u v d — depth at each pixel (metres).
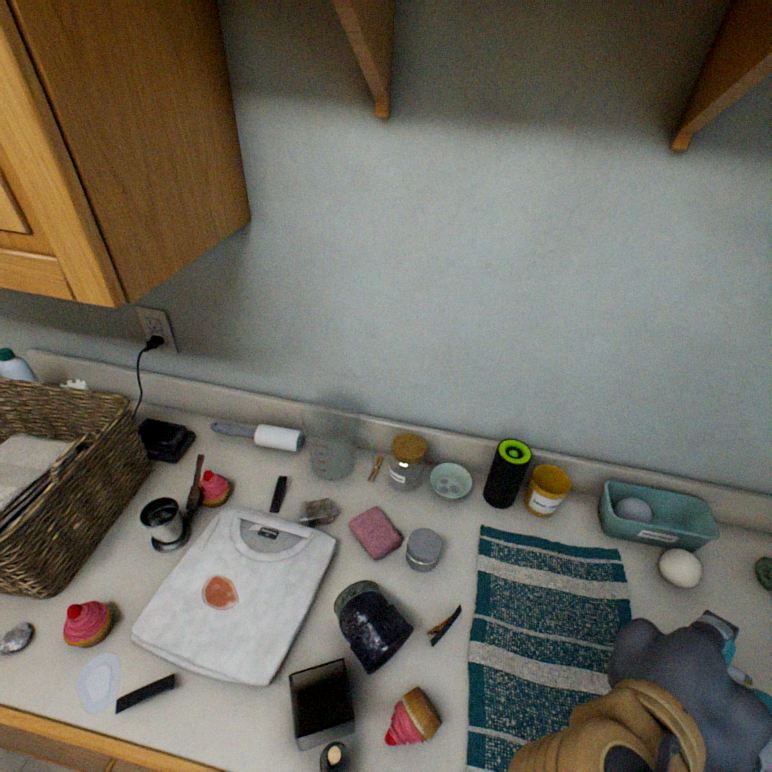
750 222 0.603
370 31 0.468
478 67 0.559
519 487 0.913
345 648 0.717
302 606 0.736
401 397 0.948
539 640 0.741
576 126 0.576
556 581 0.823
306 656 0.705
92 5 0.413
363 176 0.674
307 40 0.580
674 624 0.780
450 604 0.783
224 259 0.823
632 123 0.561
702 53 0.508
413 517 0.916
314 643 0.720
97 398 0.864
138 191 0.504
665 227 0.629
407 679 0.689
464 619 0.764
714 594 0.828
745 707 0.302
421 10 0.536
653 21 0.500
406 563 0.837
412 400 0.947
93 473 0.781
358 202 0.702
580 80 0.545
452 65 0.563
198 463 0.914
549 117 0.576
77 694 0.651
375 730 0.638
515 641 0.738
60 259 0.482
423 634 0.741
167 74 0.514
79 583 0.771
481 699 0.670
